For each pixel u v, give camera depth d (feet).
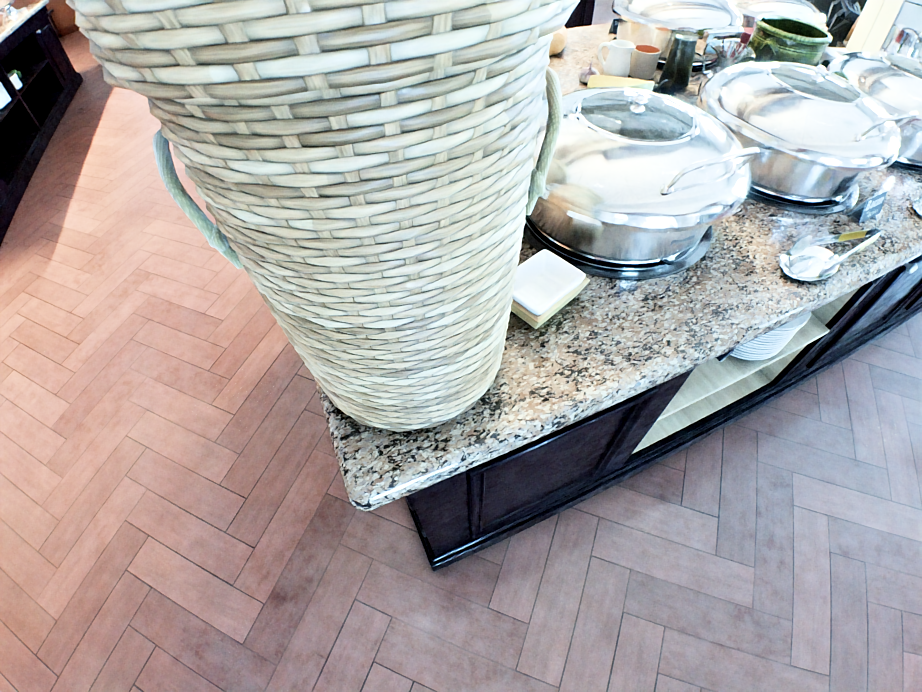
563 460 3.246
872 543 4.089
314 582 4.145
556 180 2.085
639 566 4.142
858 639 3.564
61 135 10.930
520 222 1.285
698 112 2.272
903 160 3.066
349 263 0.999
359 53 0.600
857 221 2.644
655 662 3.631
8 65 11.036
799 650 3.576
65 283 6.984
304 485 4.756
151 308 6.507
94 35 0.635
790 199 2.734
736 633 3.720
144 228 7.814
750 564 4.082
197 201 8.258
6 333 6.324
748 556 4.129
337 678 3.641
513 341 2.117
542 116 2.320
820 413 5.053
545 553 4.260
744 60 3.438
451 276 1.143
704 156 2.018
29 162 9.553
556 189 2.087
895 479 4.481
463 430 1.839
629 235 2.167
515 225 1.230
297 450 5.014
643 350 2.060
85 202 8.559
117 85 0.714
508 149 0.970
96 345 6.089
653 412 3.310
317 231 0.920
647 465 4.594
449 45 0.633
